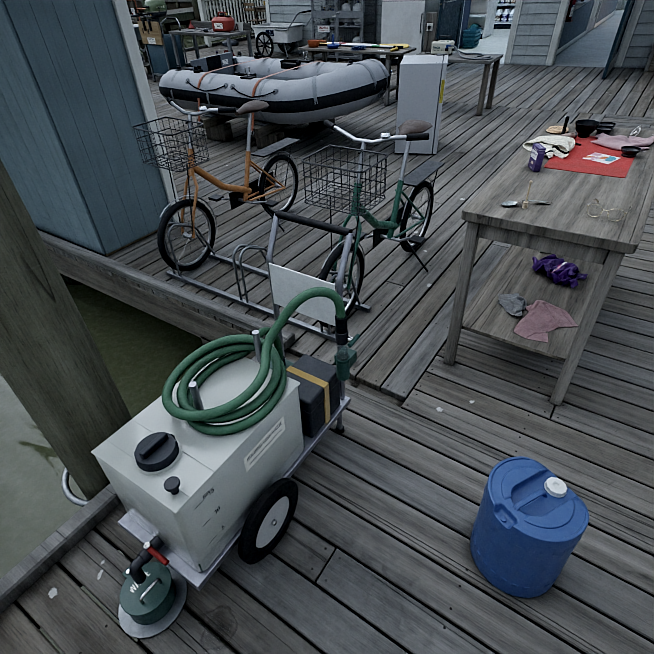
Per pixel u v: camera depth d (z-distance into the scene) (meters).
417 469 1.908
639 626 1.457
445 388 2.261
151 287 3.071
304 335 2.633
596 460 1.915
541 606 1.503
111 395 1.774
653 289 2.844
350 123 6.082
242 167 4.916
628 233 1.649
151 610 1.451
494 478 1.448
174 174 4.823
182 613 1.527
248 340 1.609
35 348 1.462
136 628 1.495
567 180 2.052
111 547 1.711
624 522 1.709
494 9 11.224
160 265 3.335
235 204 3.515
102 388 1.717
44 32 2.701
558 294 2.435
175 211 2.961
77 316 1.582
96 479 1.872
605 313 2.678
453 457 1.948
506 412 2.128
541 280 2.546
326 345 2.554
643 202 1.838
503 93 6.937
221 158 5.177
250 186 3.591
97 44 2.951
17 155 3.338
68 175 3.094
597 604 1.505
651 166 2.125
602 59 8.443
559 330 2.204
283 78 5.797
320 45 7.099
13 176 3.558
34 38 2.670
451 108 6.430
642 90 6.578
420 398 2.216
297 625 1.484
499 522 1.369
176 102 5.593
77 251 3.421
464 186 4.254
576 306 2.347
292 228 3.728
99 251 3.449
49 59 2.760
